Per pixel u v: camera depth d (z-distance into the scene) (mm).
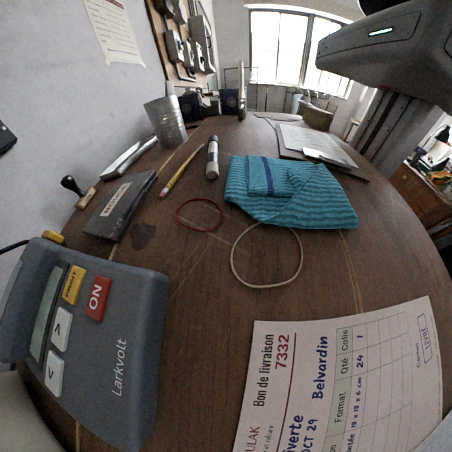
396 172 397
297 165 122
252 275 77
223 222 103
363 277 60
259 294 70
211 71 712
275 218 83
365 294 54
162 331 58
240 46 1093
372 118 143
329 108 1617
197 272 82
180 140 221
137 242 99
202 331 61
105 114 188
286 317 60
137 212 124
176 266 86
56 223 133
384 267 59
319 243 83
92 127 168
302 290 67
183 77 448
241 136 219
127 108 247
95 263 60
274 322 58
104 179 191
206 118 398
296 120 325
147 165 194
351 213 73
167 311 68
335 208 79
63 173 135
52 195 120
